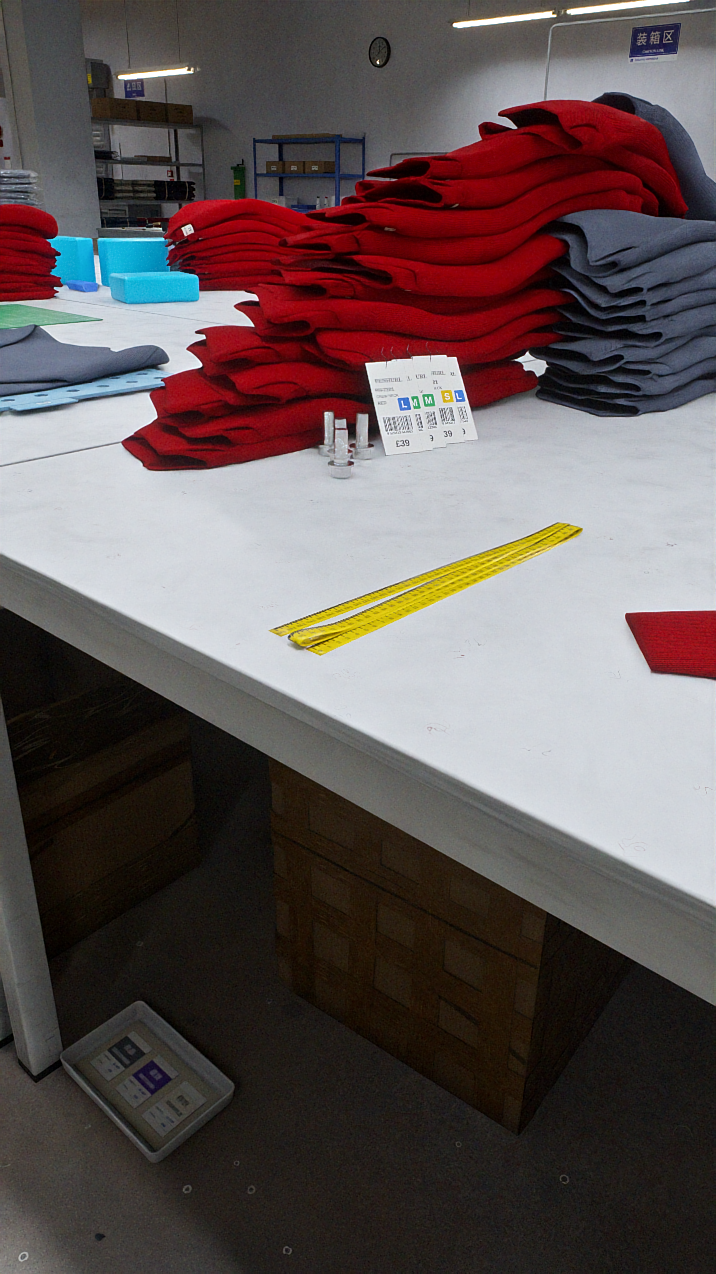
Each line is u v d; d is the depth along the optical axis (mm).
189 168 13272
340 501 1015
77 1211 1209
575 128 1301
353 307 1197
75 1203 1218
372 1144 1301
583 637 713
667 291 1387
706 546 904
